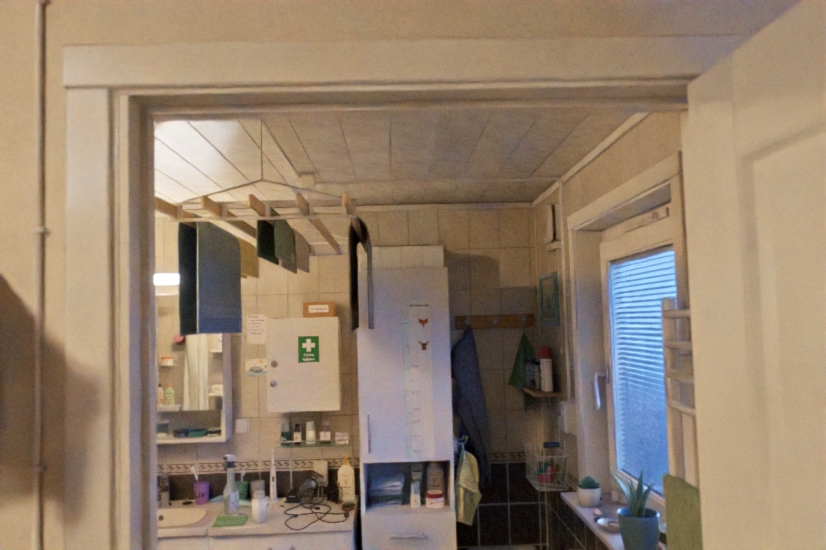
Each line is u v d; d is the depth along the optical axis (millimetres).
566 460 2939
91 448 853
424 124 2040
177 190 2921
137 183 917
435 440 3024
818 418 663
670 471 1603
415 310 3056
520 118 2008
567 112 1024
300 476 3341
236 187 1699
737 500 806
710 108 846
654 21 922
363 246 2445
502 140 2251
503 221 3447
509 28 915
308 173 2625
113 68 881
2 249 877
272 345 3216
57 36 896
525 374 3308
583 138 2254
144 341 917
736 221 793
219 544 2873
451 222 3438
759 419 765
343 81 891
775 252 727
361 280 3057
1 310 872
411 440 3021
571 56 900
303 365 3214
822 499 660
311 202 1701
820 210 652
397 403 3029
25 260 877
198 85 886
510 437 3383
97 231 869
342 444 3315
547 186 3071
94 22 898
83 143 875
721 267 829
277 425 3352
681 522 1483
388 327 3048
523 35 915
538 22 917
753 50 750
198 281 1782
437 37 911
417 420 3027
